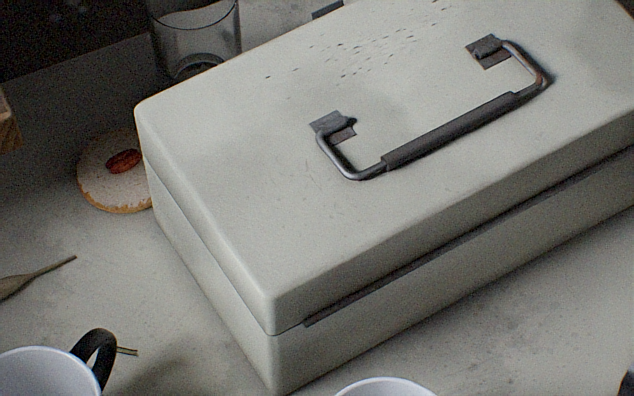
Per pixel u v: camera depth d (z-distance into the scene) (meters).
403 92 0.997
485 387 1.023
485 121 0.977
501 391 1.021
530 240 1.051
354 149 0.970
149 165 1.027
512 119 0.982
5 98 0.971
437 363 1.034
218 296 1.023
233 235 0.933
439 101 0.992
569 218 1.060
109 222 1.105
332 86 1.000
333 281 0.935
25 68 2.149
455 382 1.026
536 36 1.022
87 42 2.175
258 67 1.011
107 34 2.184
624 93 0.993
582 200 1.050
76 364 0.942
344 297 0.959
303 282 0.916
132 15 2.204
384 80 1.003
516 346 1.041
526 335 1.046
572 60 1.010
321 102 0.993
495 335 1.046
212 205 0.947
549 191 1.004
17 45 2.173
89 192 1.108
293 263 0.921
